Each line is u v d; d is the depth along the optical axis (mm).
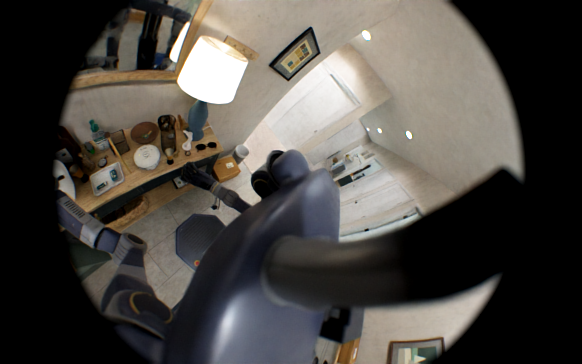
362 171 6349
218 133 942
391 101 1471
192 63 191
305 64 704
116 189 144
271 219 100
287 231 105
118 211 263
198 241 659
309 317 62
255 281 59
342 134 2901
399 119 1573
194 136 505
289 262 62
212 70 231
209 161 660
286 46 469
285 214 114
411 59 470
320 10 249
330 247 55
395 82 1008
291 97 2213
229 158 1374
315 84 1886
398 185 1791
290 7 211
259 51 426
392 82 1074
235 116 900
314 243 67
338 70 1564
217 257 70
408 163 1977
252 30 280
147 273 304
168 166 364
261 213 109
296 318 55
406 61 551
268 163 256
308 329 52
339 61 1465
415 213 1147
